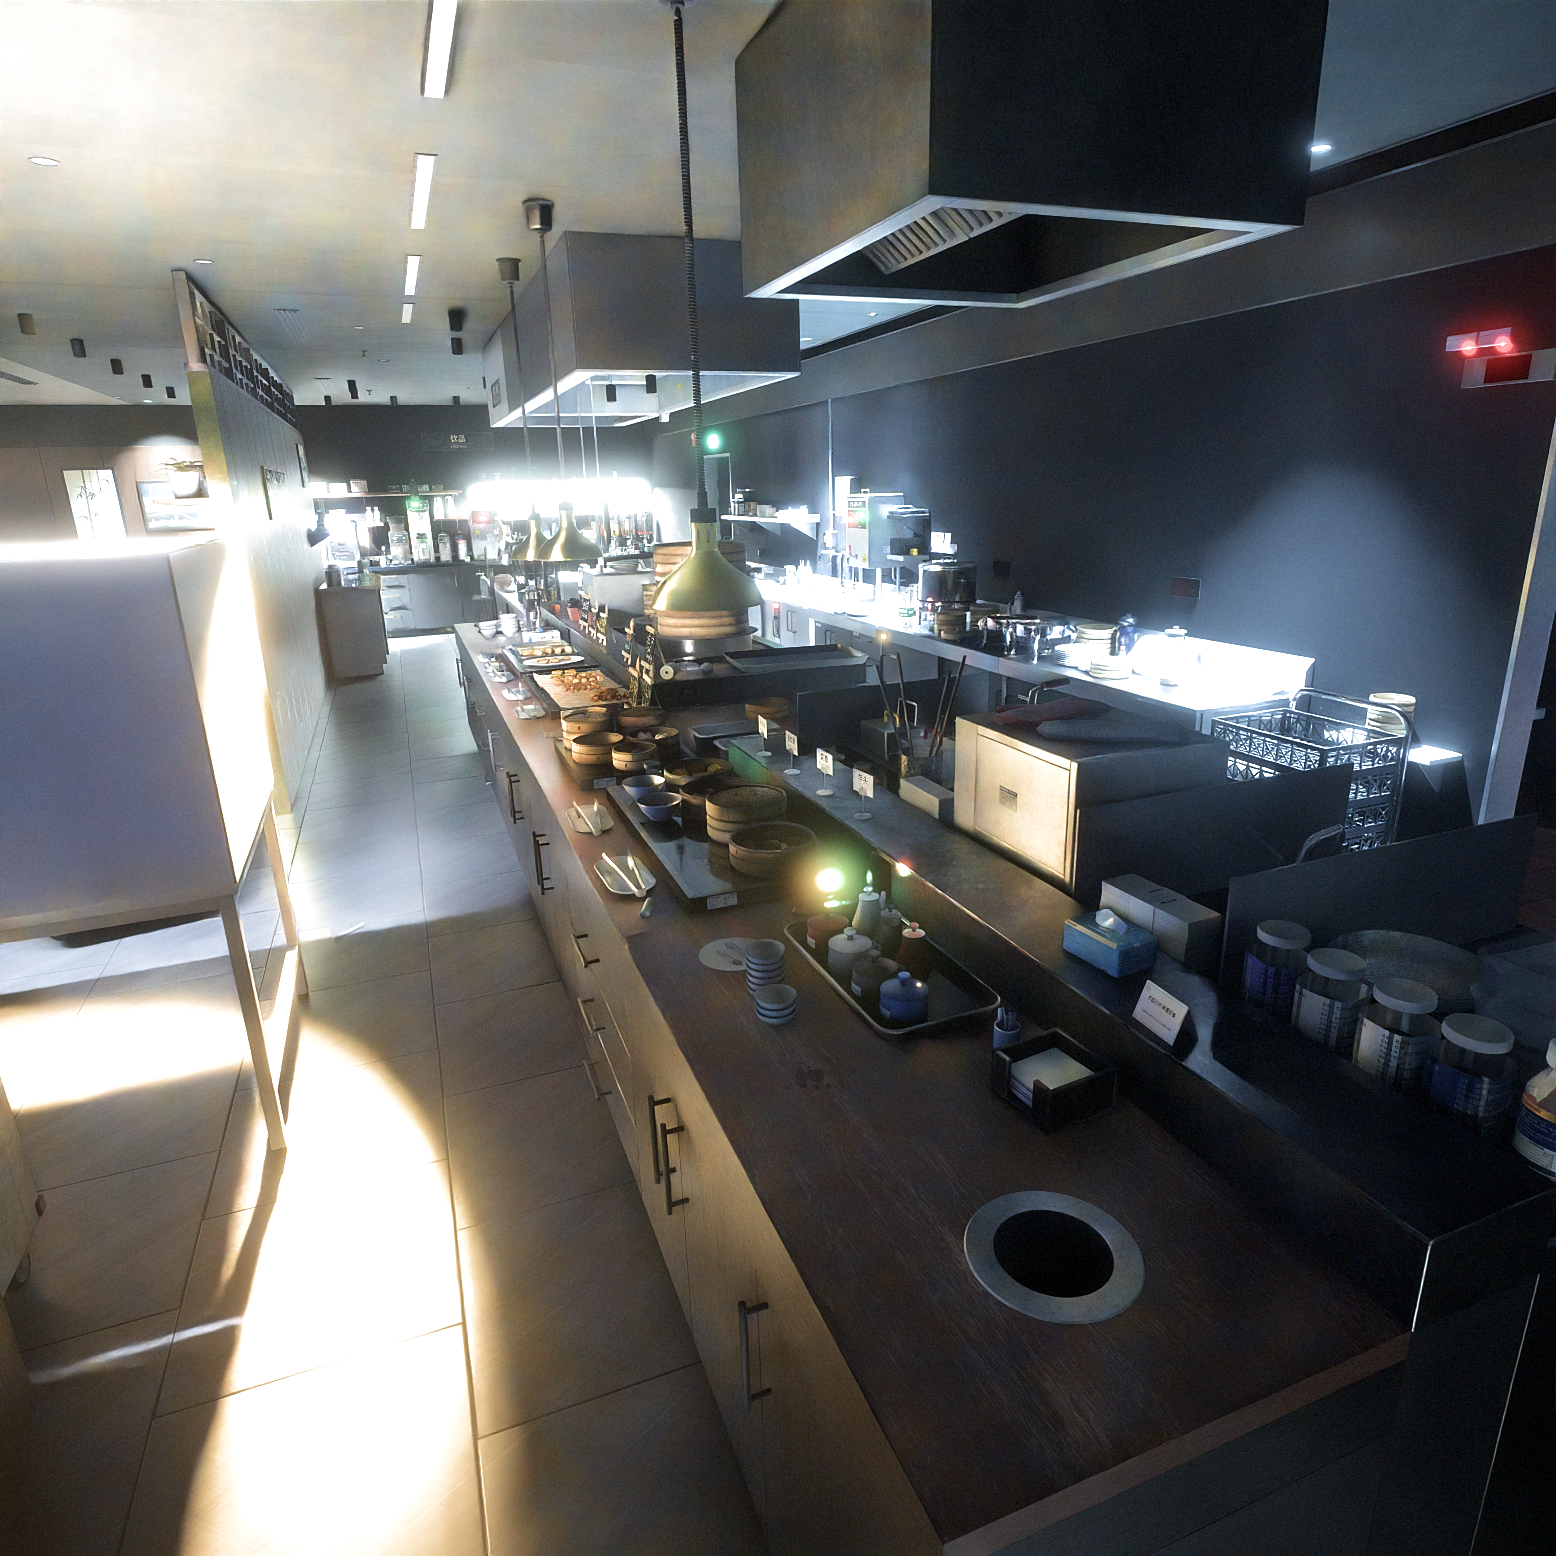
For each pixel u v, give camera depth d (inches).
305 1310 87.25
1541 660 133.89
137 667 90.14
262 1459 73.84
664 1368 80.51
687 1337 83.37
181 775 93.83
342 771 257.70
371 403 478.03
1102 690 175.00
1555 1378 49.07
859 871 91.83
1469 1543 50.57
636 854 100.25
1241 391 167.69
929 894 79.27
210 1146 109.80
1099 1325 43.20
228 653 112.54
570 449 525.77
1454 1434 46.74
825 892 89.62
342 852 199.11
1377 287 142.95
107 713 90.21
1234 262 163.43
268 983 146.25
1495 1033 49.19
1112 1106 57.66
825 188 87.92
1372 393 145.82
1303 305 154.53
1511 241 124.08
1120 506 199.08
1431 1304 42.55
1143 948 63.27
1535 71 112.62
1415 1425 45.08
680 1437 74.60
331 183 140.34
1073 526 213.58
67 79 103.44
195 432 462.39
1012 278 120.93
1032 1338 42.64
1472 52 106.92
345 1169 105.41
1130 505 196.36
